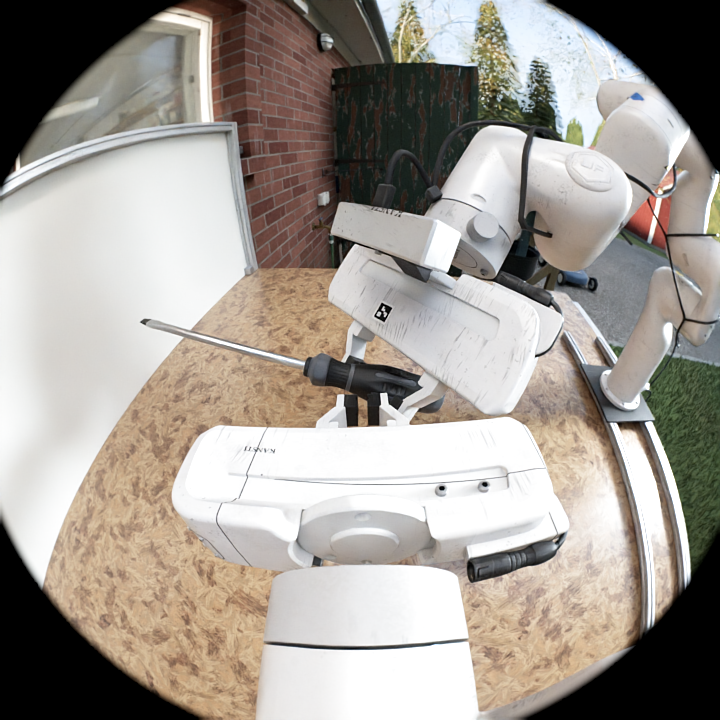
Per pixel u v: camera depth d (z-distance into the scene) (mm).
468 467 128
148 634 175
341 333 703
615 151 155
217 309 819
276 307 809
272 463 135
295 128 1350
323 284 911
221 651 192
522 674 149
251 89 746
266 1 521
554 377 568
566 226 163
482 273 212
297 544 113
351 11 1020
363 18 1060
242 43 557
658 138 96
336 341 679
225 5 357
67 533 250
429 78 1496
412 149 1975
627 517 291
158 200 514
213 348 670
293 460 137
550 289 1847
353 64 2149
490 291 173
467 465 129
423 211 2312
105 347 440
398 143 1974
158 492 371
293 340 686
